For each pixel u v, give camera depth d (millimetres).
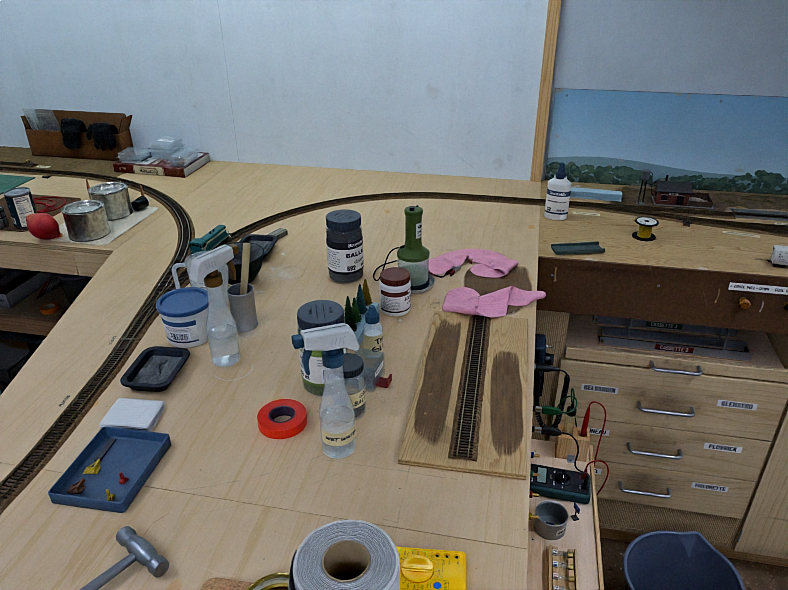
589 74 1976
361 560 617
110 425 1084
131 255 1677
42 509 944
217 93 2229
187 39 2157
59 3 2186
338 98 2150
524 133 2082
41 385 1201
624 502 2018
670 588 1915
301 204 1980
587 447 1414
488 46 1975
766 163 1988
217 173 2237
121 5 2146
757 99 1906
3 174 2240
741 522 1962
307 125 2219
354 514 932
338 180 2167
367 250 1695
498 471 989
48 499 960
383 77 2086
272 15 2062
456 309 1387
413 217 1425
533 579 1179
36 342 2533
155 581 838
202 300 1307
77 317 1411
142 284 1540
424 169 2211
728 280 1561
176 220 1867
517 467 995
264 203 1989
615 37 1911
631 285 1619
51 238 1749
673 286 1597
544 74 1974
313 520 923
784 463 1805
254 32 2100
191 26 2133
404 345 1309
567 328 1896
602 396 1819
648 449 1877
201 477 997
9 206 1788
